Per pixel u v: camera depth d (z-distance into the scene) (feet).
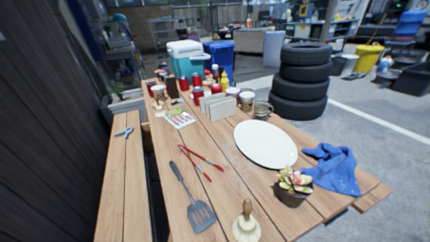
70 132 4.117
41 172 2.846
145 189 3.236
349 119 7.127
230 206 1.764
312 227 1.568
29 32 3.748
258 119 3.051
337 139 6.116
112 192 3.231
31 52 3.601
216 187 1.971
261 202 1.778
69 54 5.513
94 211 4.054
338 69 11.208
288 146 2.403
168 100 4.185
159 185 4.958
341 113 7.566
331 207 1.682
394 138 5.951
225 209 1.741
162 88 3.966
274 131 2.723
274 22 19.813
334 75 11.501
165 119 3.398
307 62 6.196
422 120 6.717
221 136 2.793
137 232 2.585
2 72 2.712
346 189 1.810
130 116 5.795
